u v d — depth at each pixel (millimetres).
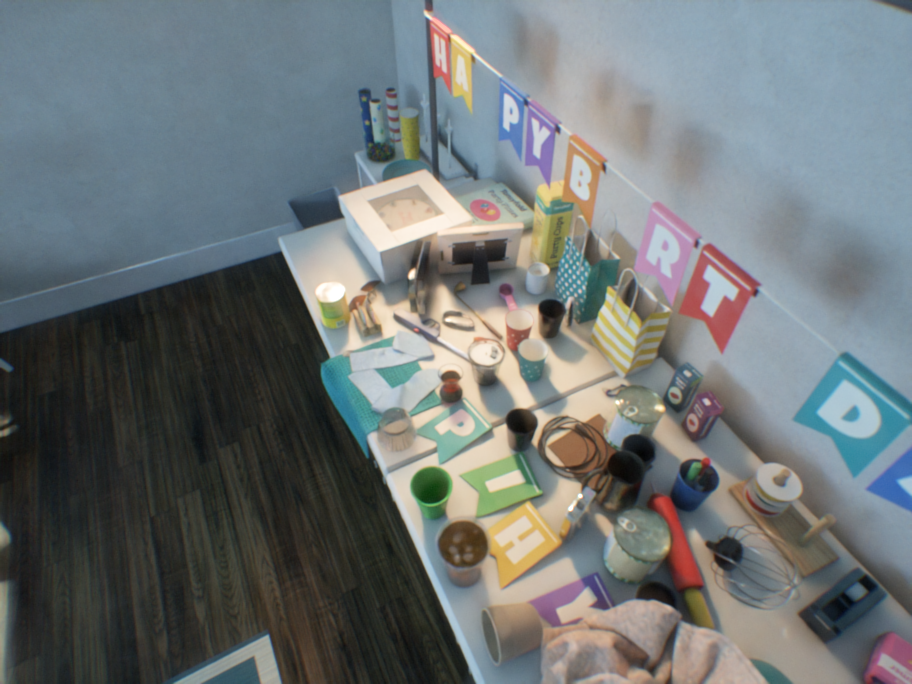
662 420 1342
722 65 1054
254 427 2220
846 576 1055
